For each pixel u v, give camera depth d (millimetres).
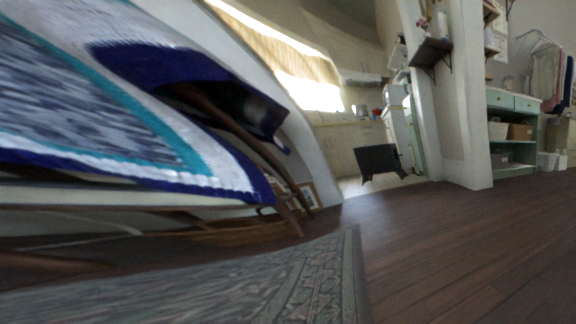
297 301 357
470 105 1058
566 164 2539
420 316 379
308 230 737
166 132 402
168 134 403
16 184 444
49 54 374
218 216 749
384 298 414
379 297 415
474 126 1144
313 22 1724
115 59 423
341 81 2140
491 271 531
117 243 602
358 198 1234
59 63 374
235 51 670
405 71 1589
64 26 406
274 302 349
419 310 393
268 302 348
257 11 1688
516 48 1685
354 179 2092
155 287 402
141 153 395
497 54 1574
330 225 793
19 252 451
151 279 427
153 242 609
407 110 1474
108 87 387
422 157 1660
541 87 1867
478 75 1001
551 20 1800
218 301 354
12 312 369
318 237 675
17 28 375
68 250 564
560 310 411
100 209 455
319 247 592
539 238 717
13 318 357
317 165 935
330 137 2050
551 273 530
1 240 618
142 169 400
